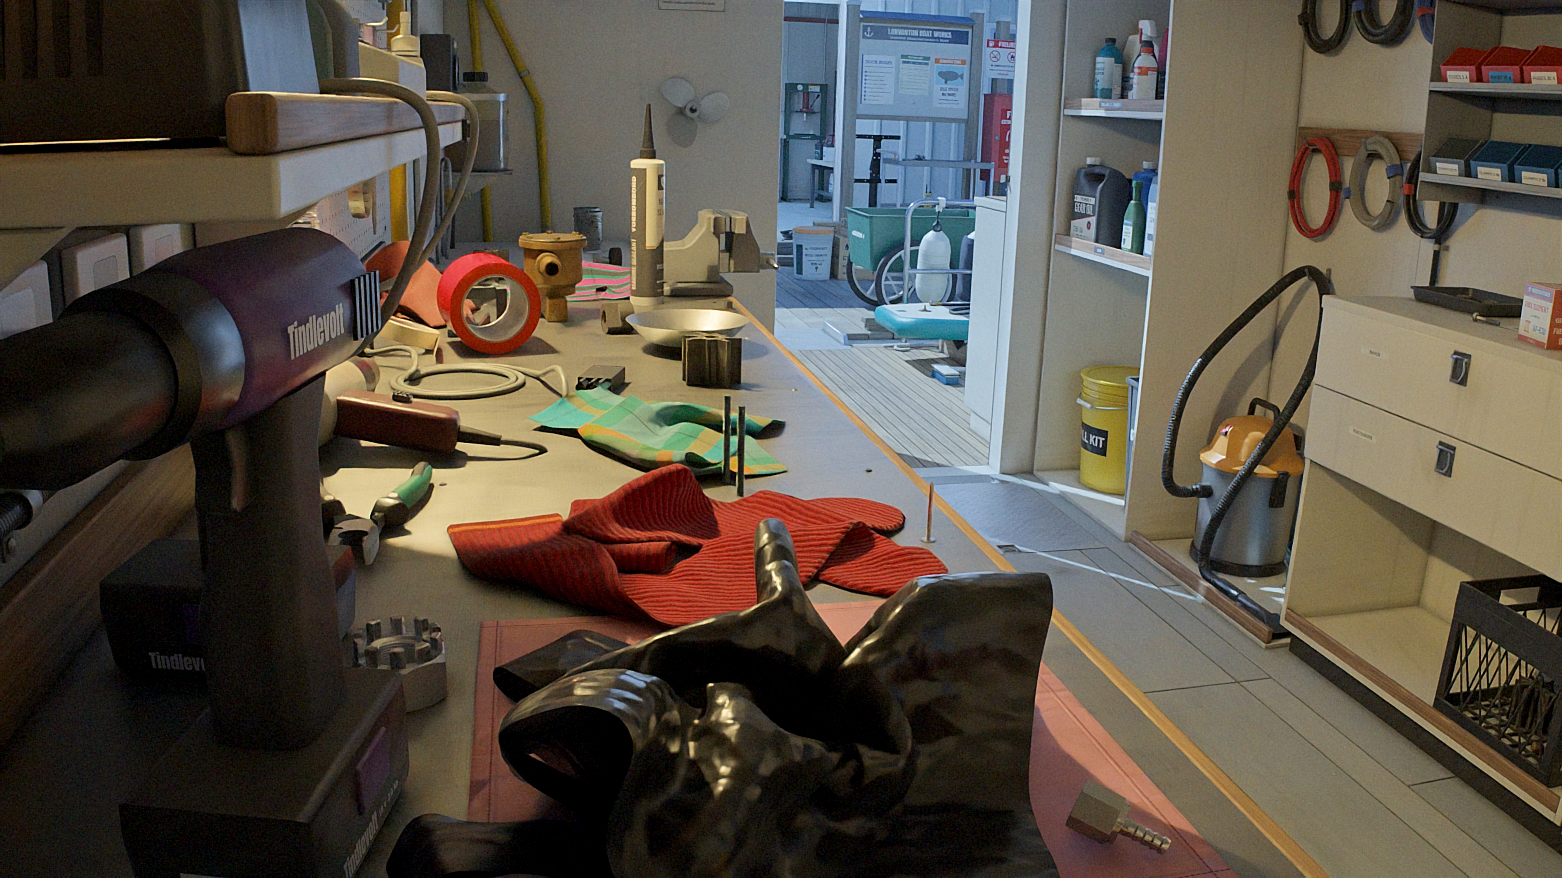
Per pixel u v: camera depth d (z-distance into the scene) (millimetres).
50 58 280
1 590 532
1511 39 2371
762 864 430
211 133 297
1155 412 3321
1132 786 518
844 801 468
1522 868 1839
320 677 436
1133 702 600
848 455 1026
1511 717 2014
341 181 335
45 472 272
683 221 3598
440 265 2897
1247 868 457
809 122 16108
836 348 6083
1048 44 3687
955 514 882
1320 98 3073
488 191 3409
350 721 448
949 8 10459
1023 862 448
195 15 287
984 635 513
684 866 389
